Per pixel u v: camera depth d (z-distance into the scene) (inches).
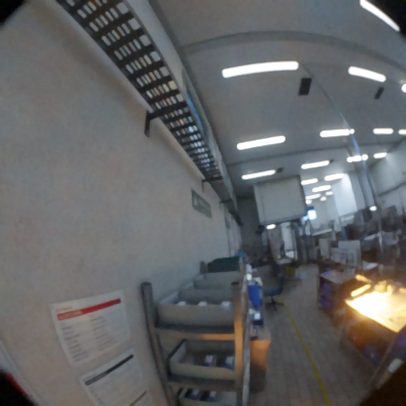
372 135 158.73
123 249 22.15
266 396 27.99
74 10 6.57
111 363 11.63
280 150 225.72
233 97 129.89
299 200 320.49
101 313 14.53
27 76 7.10
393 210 204.80
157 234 32.51
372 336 21.70
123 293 19.50
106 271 17.88
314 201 674.86
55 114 12.63
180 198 48.54
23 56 5.02
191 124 41.33
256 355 41.59
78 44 13.06
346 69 72.51
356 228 260.26
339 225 314.48
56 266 11.35
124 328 16.87
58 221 12.91
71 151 15.46
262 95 126.22
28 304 6.63
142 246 26.85
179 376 18.84
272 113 149.72
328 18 33.26
